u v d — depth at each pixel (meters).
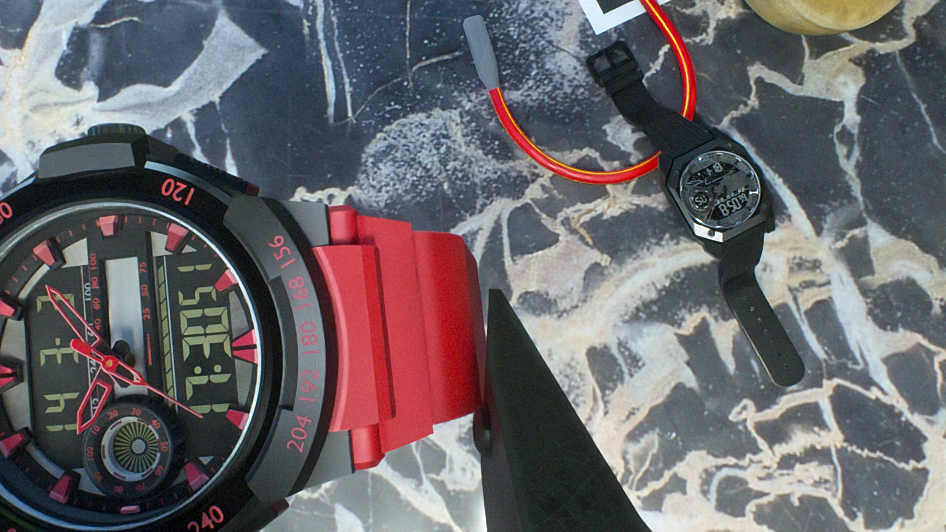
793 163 0.434
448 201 0.439
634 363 0.421
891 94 0.437
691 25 0.448
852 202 0.429
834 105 0.437
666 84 0.443
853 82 0.439
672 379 0.419
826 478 0.408
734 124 0.438
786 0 0.391
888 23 0.443
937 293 0.420
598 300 0.427
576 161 0.439
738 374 0.418
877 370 0.415
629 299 0.426
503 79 0.448
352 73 0.452
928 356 0.415
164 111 0.454
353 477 0.419
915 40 0.441
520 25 0.452
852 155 0.433
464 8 0.455
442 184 0.440
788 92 0.440
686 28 0.448
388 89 0.450
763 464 0.411
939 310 0.419
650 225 0.432
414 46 0.453
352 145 0.446
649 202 0.434
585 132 0.441
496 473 0.076
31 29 0.465
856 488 0.407
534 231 0.434
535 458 0.067
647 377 0.420
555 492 0.064
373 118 0.448
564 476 0.065
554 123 0.443
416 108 0.448
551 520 0.061
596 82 0.445
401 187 0.441
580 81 0.446
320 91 0.452
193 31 0.460
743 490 0.409
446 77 0.450
